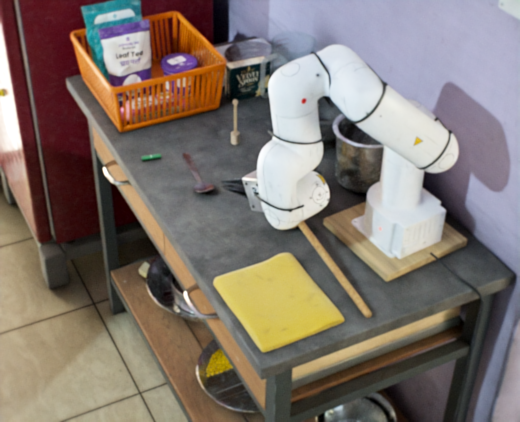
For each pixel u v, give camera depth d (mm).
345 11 2012
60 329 2686
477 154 1710
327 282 1666
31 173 2562
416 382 2173
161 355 2364
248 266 1700
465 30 1644
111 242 2571
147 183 1910
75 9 2344
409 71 1844
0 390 2496
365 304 1602
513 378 1849
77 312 2745
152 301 2527
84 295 2805
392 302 1625
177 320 2468
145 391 2498
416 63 1813
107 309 2756
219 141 2042
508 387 1861
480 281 1672
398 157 1626
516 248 1677
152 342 2401
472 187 1753
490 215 1724
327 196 1608
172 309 2500
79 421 2413
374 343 1732
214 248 1741
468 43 1646
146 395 2486
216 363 2337
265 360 1510
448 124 1769
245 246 1747
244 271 1666
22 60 2358
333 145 2017
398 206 1686
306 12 2179
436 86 1771
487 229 1744
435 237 1722
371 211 1708
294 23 2252
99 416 2427
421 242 1705
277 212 1564
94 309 2756
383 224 1686
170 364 2339
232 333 1584
